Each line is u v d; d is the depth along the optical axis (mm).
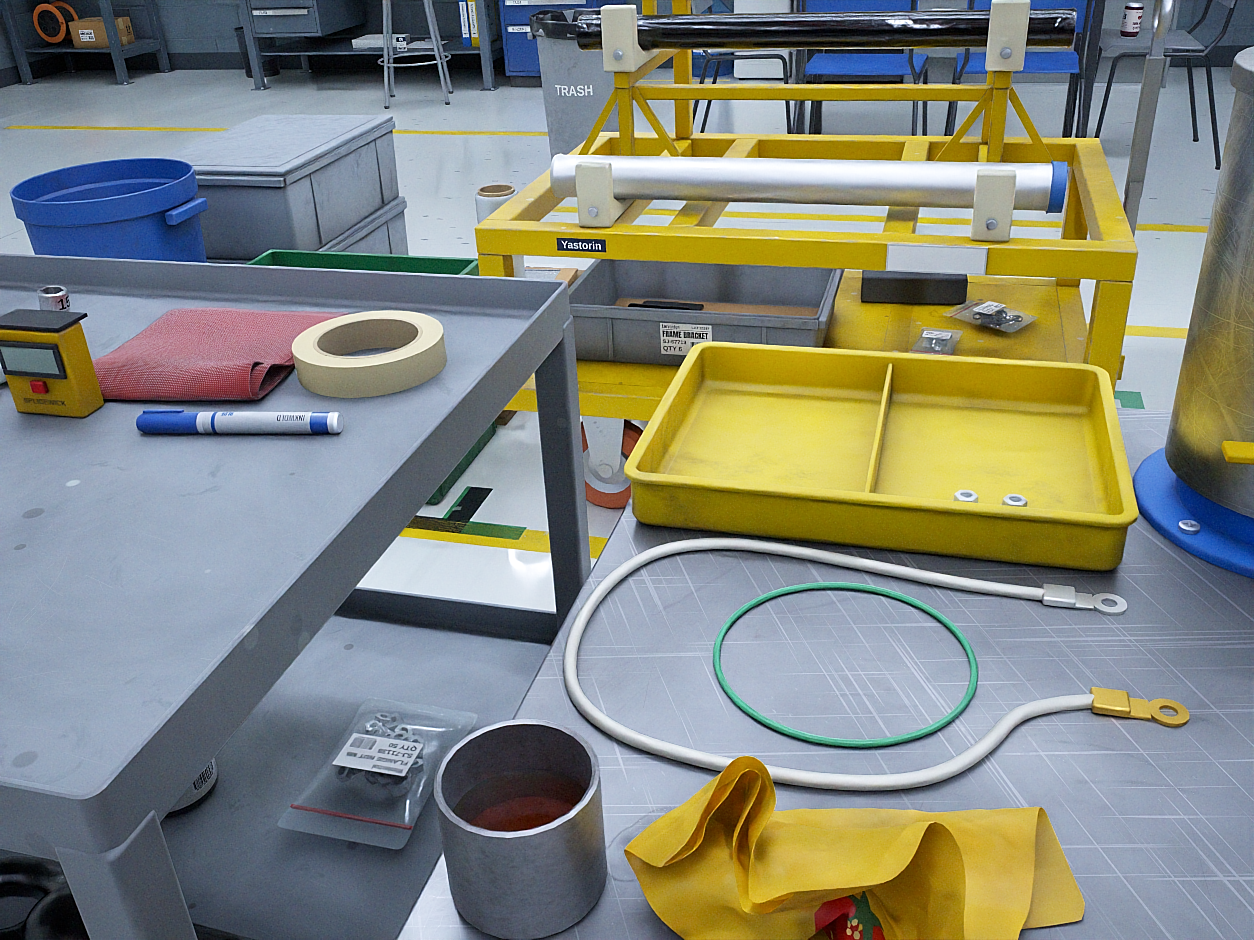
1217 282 654
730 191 2013
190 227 2468
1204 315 671
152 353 883
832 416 867
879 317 2414
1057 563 680
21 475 748
